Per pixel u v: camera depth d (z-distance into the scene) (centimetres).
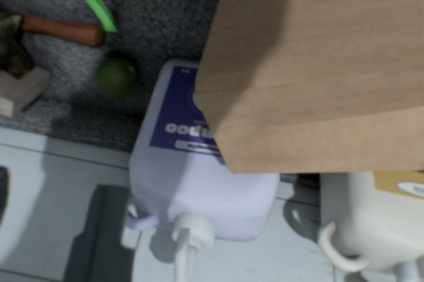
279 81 29.2
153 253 56.0
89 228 10.6
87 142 65.6
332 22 31.9
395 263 45.4
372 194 44.7
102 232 10.5
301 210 63.1
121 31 54.8
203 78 31.4
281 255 57.9
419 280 42.4
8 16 50.8
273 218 61.7
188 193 42.9
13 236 55.3
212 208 42.8
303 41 31.2
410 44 28.0
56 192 60.4
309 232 60.8
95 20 54.0
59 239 55.8
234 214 43.6
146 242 56.9
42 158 63.9
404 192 45.4
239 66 31.2
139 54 57.5
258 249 58.1
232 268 55.9
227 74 30.9
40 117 66.2
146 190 43.8
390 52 28.0
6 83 56.2
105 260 9.8
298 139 35.0
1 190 11.6
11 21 51.2
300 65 29.5
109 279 9.5
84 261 9.7
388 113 32.5
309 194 65.2
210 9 49.7
